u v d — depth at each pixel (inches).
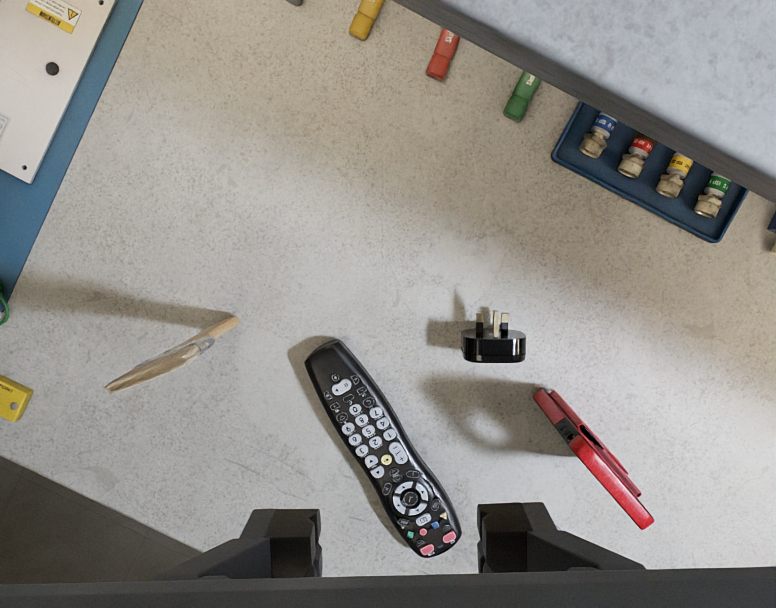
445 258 25.08
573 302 25.24
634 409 25.70
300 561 5.52
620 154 24.48
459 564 26.47
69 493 60.83
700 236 24.48
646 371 25.52
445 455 25.96
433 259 25.08
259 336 25.47
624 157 23.98
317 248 25.07
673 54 6.72
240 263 25.15
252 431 25.90
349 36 24.18
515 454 25.93
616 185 24.61
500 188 24.76
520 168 24.68
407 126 24.53
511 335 23.85
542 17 6.69
